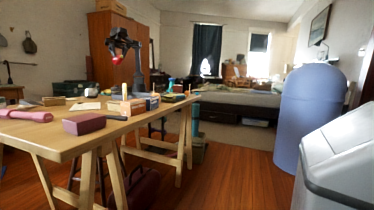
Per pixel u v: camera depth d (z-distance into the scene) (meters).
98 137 0.472
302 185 0.561
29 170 1.509
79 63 2.899
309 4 3.797
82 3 2.846
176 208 1.122
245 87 3.888
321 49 2.830
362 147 0.421
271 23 5.905
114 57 0.962
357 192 0.421
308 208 0.487
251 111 2.792
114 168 0.629
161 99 1.039
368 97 1.691
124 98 0.916
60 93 2.250
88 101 1.004
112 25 2.742
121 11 3.045
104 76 2.973
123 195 0.681
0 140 0.486
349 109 1.904
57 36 2.536
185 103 1.105
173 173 1.516
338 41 2.317
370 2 1.806
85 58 2.866
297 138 1.484
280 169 1.628
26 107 0.726
